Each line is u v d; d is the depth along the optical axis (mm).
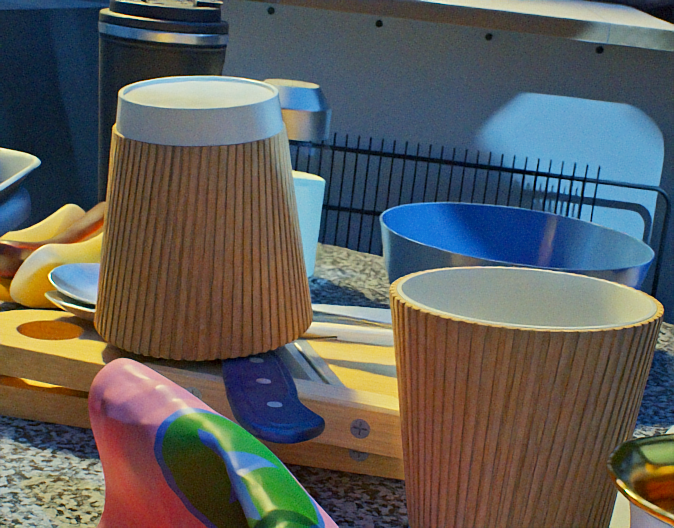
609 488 503
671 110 1217
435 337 481
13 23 1630
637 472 462
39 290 762
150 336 597
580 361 470
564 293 555
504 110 1232
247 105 582
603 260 879
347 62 1236
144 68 871
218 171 580
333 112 1249
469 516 494
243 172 585
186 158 577
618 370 478
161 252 588
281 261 607
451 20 1177
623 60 1211
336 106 1247
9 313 673
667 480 475
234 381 571
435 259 770
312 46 1236
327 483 601
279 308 607
